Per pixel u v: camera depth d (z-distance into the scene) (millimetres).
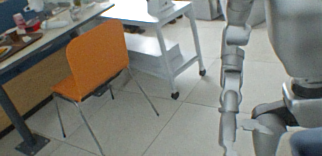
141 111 2124
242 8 667
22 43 1806
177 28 3400
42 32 1932
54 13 2321
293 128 1631
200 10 3364
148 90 2354
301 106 718
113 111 2211
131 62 2386
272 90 1971
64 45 2589
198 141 1720
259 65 2282
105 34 1562
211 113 1915
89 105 2371
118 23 1615
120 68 1769
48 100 2568
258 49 2507
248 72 2233
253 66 2290
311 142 480
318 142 479
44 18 1913
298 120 745
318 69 648
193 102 2067
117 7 2380
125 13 2169
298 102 718
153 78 2506
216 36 2947
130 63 2381
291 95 740
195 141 1726
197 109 1987
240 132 1703
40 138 2118
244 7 664
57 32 1846
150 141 1820
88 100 2445
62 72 2618
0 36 2111
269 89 1989
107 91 2501
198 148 1672
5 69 1525
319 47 613
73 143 1988
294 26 597
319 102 704
